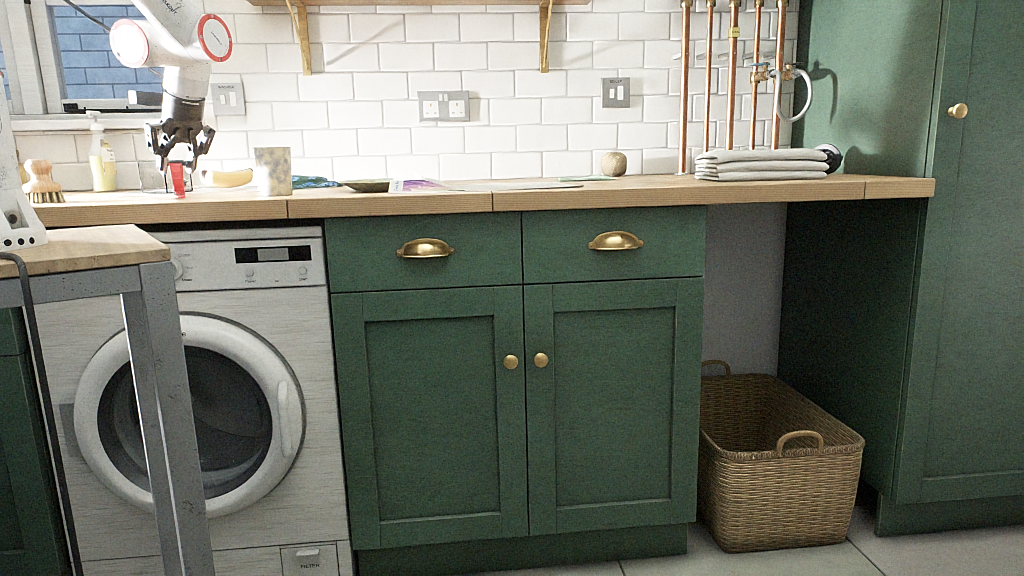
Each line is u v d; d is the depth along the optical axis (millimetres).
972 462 1561
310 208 1247
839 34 1689
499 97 1837
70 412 1287
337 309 1312
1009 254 1458
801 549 1586
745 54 1859
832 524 1575
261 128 1785
